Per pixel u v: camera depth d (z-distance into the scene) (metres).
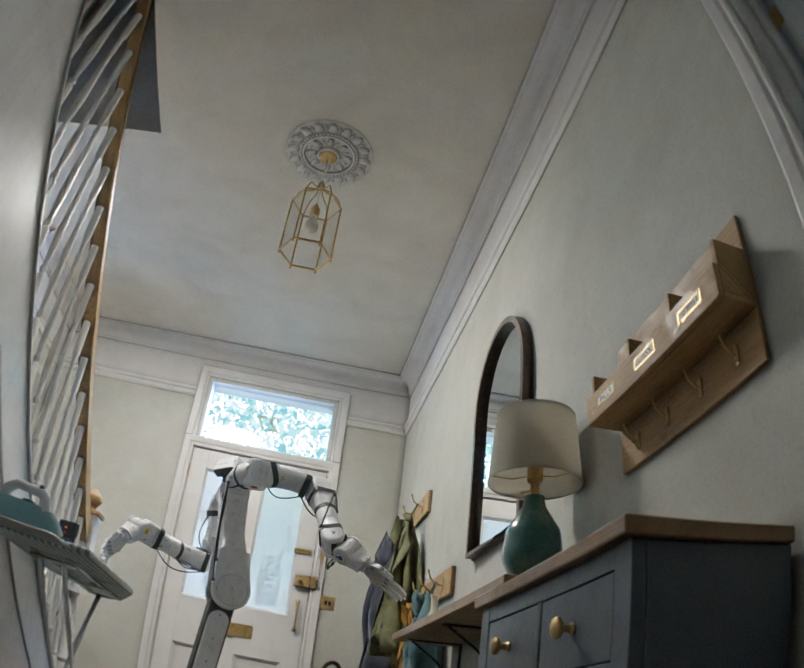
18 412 1.922
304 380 4.610
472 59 2.445
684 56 1.326
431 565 3.002
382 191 3.149
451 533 2.765
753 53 0.991
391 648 2.888
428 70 2.519
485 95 2.590
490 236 3.115
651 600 0.673
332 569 3.999
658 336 1.148
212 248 3.666
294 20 2.367
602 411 1.334
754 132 1.023
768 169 0.974
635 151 1.582
